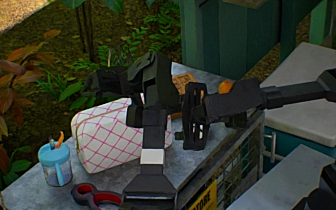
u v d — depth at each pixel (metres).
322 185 1.478
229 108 1.197
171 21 4.440
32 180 1.596
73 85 3.558
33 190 1.564
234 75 2.470
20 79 3.241
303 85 1.260
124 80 1.255
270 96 1.220
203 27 2.134
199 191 2.107
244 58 2.503
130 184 1.103
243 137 1.789
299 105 2.147
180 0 1.977
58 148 1.524
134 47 3.889
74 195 1.503
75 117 1.577
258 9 2.475
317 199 1.495
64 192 1.551
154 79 1.177
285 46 2.742
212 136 1.707
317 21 3.465
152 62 1.186
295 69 2.345
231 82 1.931
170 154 1.652
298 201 1.607
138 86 1.228
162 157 1.121
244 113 1.323
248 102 1.207
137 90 1.243
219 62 2.323
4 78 3.383
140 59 1.210
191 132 1.296
